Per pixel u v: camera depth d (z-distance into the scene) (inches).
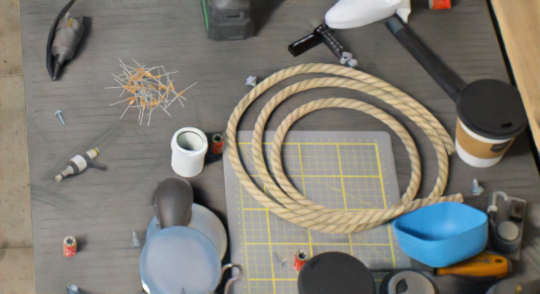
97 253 78.76
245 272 78.11
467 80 85.99
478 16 88.81
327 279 73.46
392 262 78.68
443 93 85.44
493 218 80.11
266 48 87.04
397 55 86.95
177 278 76.90
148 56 86.54
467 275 77.55
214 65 86.22
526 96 59.31
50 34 86.97
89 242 79.12
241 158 82.30
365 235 79.60
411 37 86.93
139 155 82.46
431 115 83.97
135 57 86.47
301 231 79.64
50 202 80.52
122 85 85.26
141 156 82.39
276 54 86.80
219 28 85.93
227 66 86.23
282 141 83.03
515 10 61.67
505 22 61.33
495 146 80.33
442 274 77.91
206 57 86.56
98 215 80.10
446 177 81.64
